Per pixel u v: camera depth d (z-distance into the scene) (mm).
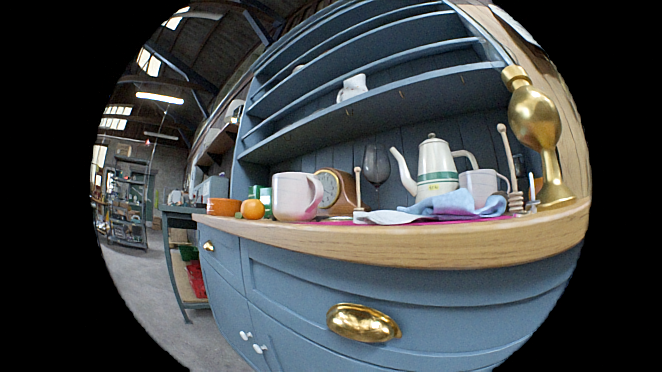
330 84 578
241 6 1249
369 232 164
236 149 984
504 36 301
